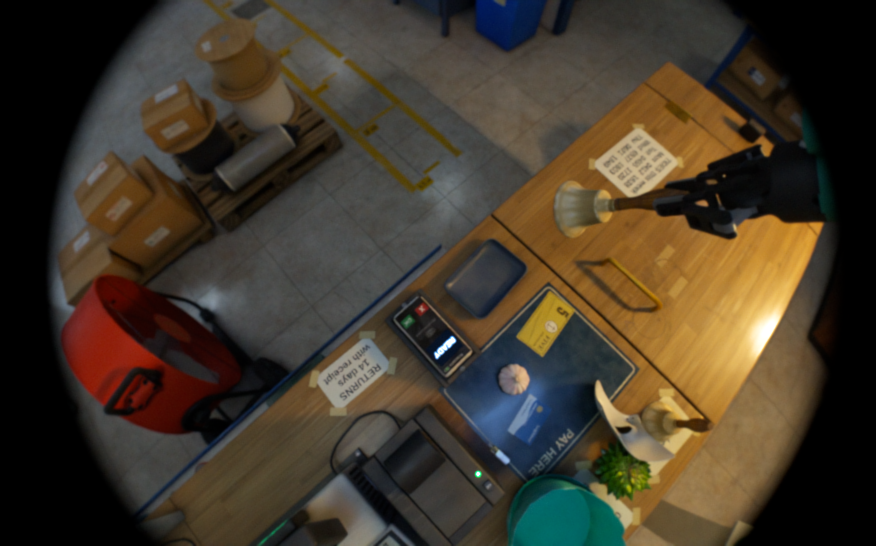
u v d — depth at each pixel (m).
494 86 2.145
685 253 0.796
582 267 0.784
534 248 0.798
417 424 0.555
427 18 2.364
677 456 0.654
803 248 0.803
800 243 0.808
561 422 0.679
